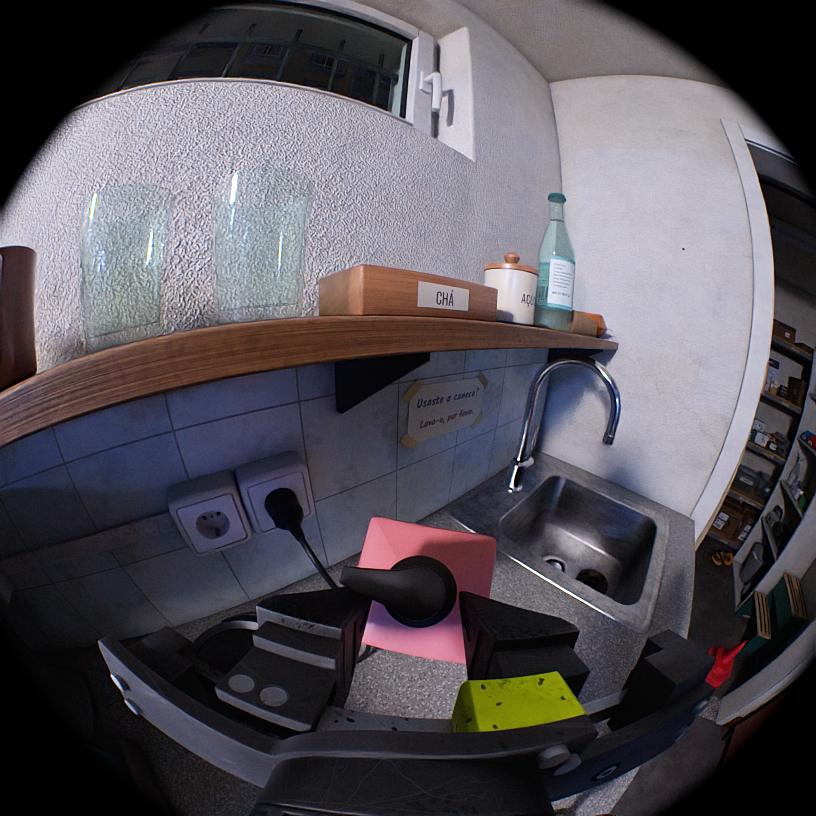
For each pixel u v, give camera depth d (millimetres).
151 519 204
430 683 248
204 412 233
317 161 209
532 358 662
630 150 333
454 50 204
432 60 228
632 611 299
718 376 391
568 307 340
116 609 167
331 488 377
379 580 90
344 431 362
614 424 435
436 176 312
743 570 798
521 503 618
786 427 756
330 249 270
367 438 392
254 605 325
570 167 496
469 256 414
